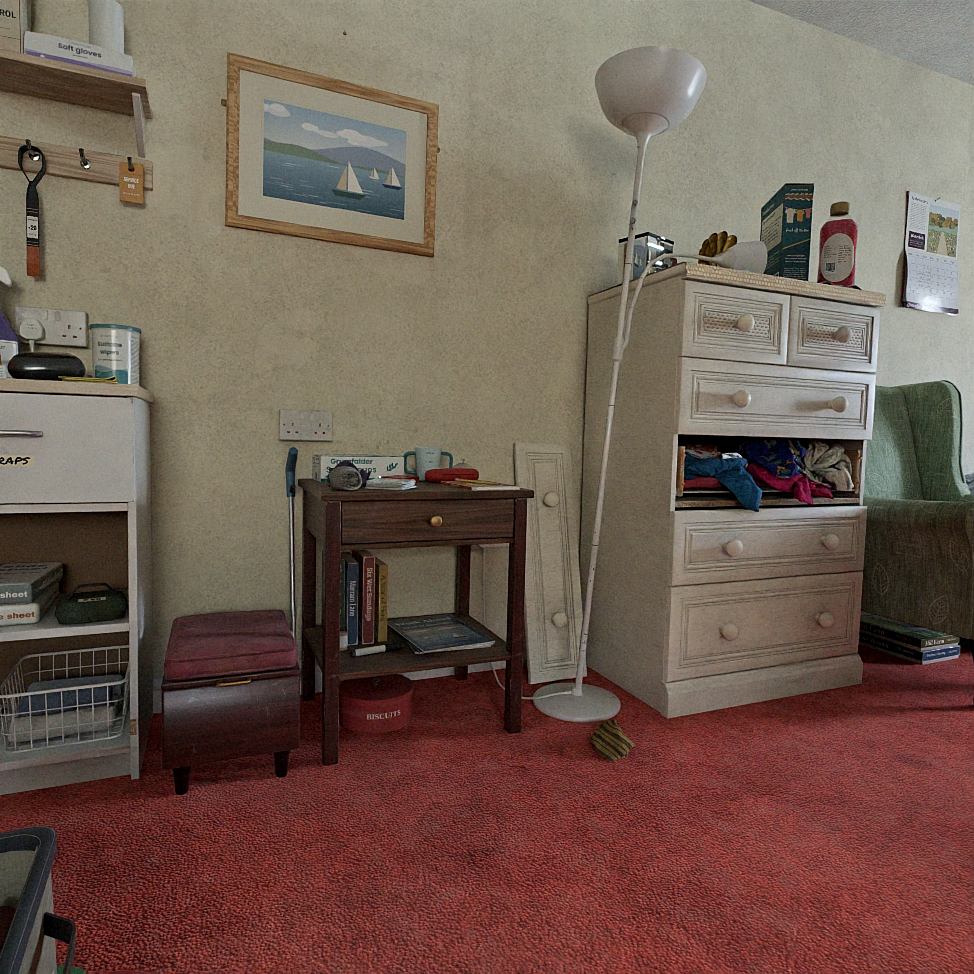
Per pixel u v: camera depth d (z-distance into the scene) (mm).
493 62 1978
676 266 1728
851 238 2000
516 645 1644
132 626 1375
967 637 1885
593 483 2122
